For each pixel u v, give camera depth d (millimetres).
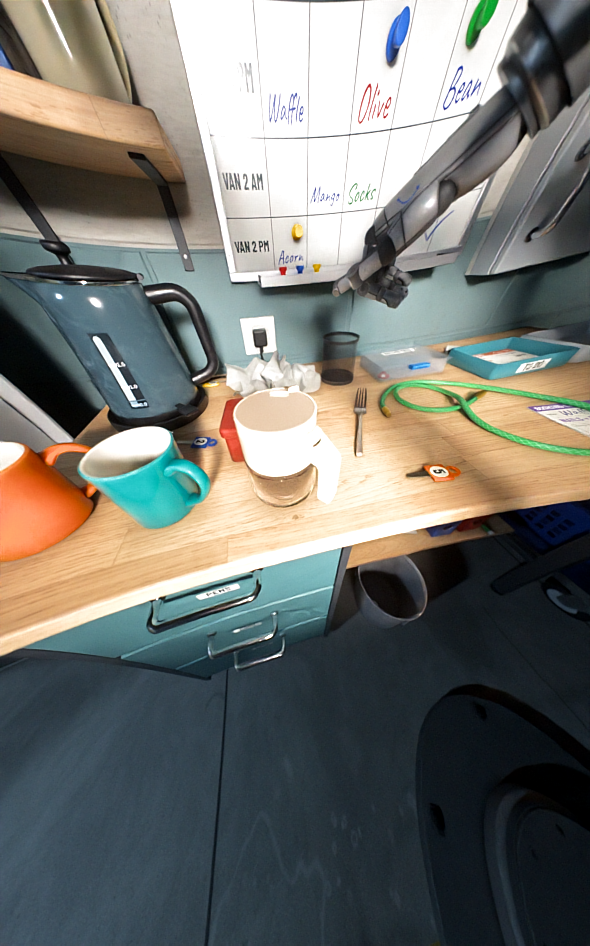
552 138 458
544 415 381
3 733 791
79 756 735
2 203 397
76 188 394
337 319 583
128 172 371
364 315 592
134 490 208
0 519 214
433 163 211
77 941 609
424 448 338
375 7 363
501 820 590
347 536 242
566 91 186
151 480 211
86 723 770
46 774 729
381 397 449
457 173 206
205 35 344
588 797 652
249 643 435
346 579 980
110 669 839
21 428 408
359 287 279
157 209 414
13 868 665
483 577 980
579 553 685
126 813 671
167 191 401
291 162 405
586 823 633
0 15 302
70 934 613
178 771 692
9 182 384
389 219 234
